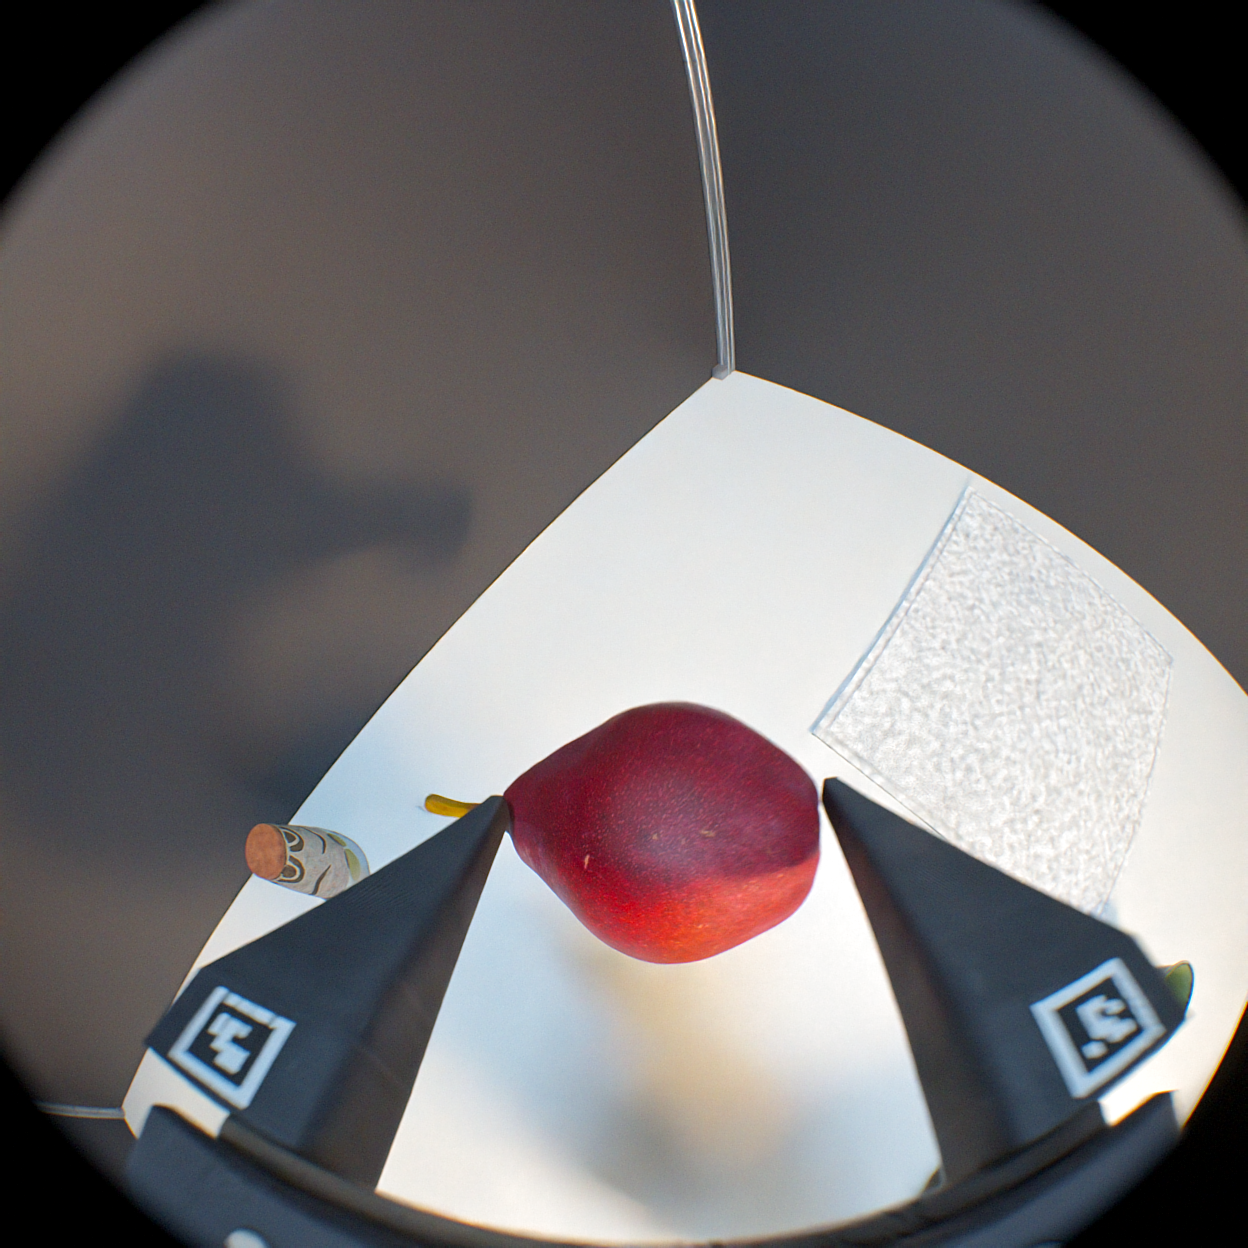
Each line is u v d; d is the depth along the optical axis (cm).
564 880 10.3
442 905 7.8
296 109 11.5
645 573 52.1
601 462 59.2
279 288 20.8
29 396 8.8
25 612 13.5
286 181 15.6
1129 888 24.7
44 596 14.9
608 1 15.6
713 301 57.8
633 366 53.7
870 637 44.4
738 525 53.3
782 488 55.1
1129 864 26.0
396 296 28.2
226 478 25.3
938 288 37.1
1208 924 16.0
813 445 58.0
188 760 30.5
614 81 24.9
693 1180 21.8
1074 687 36.5
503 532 52.2
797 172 35.4
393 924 6.8
